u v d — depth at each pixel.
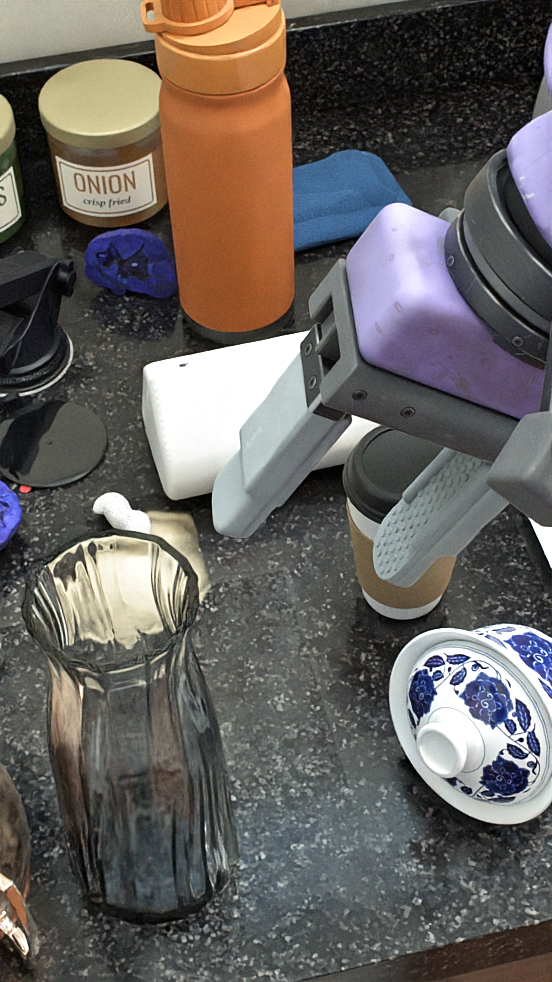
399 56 1.085
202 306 0.929
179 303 0.977
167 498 0.873
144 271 0.973
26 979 0.693
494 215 0.433
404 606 0.797
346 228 1.004
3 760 0.766
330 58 1.072
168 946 0.701
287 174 0.872
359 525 0.758
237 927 0.707
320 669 0.797
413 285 0.441
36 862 0.730
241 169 0.843
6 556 0.849
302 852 0.730
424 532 0.538
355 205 1.011
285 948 0.700
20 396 0.922
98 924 0.709
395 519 0.563
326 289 0.486
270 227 0.884
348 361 0.459
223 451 0.834
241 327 0.935
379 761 0.761
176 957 0.698
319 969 0.693
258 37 0.791
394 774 0.756
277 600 0.826
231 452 0.835
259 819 0.742
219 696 0.787
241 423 0.833
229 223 0.871
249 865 0.726
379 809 0.744
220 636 0.811
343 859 0.727
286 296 0.939
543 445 0.392
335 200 1.010
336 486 0.876
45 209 1.040
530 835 0.733
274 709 0.782
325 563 0.841
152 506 0.870
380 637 0.809
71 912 0.713
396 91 1.107
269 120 0.829
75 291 0.987
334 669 0.796
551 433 0.392
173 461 0.829
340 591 0.829
